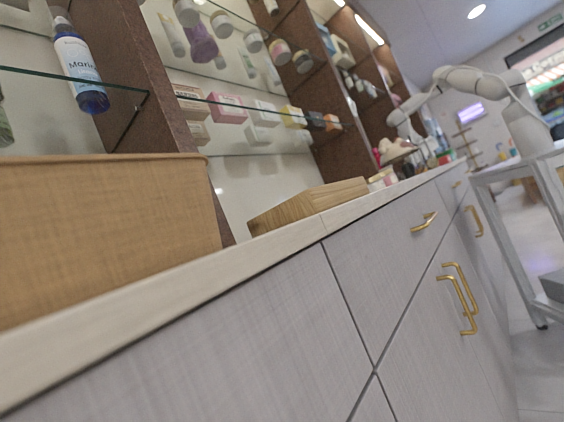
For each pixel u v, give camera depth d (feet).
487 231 6.058
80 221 0.668
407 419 1.173
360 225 1.467
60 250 0.627
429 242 2.342
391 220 1.840
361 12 6.591
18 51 1.828
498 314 3.624
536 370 3.396
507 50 16.035
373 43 8.423
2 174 0.579
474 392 1.912
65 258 0.631
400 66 13.841
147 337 0.565
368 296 1.278
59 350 0.428
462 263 3.036
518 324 4.358
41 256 0.600
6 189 0.579
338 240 1.248
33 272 0.585
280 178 3.505
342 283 1.155
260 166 3.290
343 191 1.701
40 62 1.903
